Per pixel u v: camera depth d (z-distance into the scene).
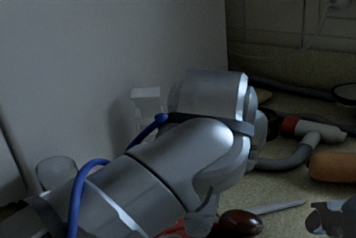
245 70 0.861
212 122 0.279
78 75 0.516
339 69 0.798
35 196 0.251
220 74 0.299
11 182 0.477
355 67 0.783
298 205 0.543
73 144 0.539
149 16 0.596
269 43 0.848
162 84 0.664
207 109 0.288
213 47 0.764
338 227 0.273
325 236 0.491
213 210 0.357
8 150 0.464
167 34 0.641
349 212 0.235
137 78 0.610
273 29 0.829
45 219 0.229
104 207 0.242
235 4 0.831
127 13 0.558
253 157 0.460
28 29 0.442
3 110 0.443
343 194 0.560
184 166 0.261
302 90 0.831
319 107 0.797
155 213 0.256
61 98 0.503
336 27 0.776
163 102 0.679
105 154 0.595
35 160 0.495
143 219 0.253
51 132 0.504
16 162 0.485
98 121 0.566
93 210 0.240
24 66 0.450
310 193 0.564
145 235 0.256
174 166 0.260
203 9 0.705
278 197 0.559
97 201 0.242
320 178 0.568
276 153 0.656
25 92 0.459
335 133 0.656
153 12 0.601
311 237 0.490
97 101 0.554
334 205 0.275
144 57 0.610
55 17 0.466
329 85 0.825
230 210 0.492
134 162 0.262
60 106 0.505
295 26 0.807
